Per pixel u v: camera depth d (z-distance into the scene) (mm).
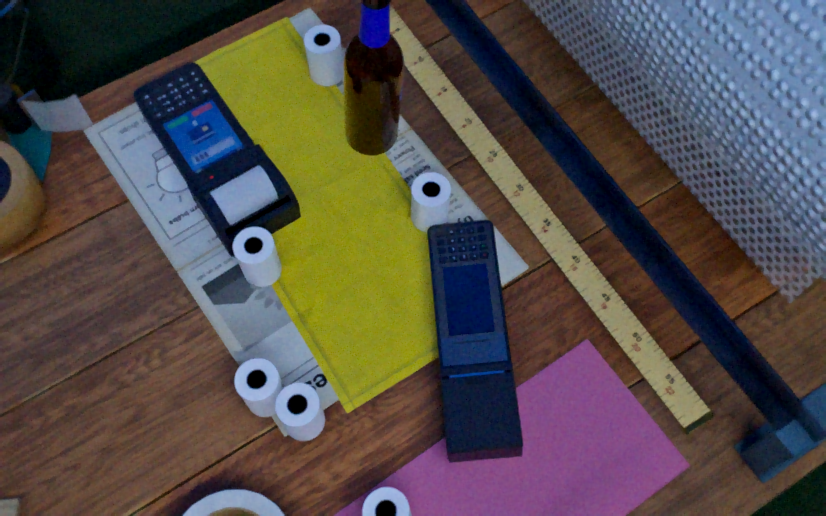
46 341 846
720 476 790
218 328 851
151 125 914
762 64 660
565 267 872
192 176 887
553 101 964
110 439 805
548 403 817
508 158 926
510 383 781
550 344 843
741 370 744
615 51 827
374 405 818
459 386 784
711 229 896
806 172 660
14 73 1823
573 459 795
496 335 811
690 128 762
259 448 801
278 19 1013
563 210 905
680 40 713
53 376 831
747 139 697
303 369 833
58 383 831
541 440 803
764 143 684
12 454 800
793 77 645
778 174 685
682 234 893
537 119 852
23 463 797
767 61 656
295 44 996
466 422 768
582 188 819
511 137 944
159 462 796
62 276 875
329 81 964
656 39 737
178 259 882
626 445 800
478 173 925
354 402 818
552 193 914
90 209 907
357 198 911
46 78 1900
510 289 868
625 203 794
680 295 773
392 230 895
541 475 789
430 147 939
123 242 891
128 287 870
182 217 903
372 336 846
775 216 726
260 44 996
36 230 897
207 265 879
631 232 799
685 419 807
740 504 780
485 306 826
